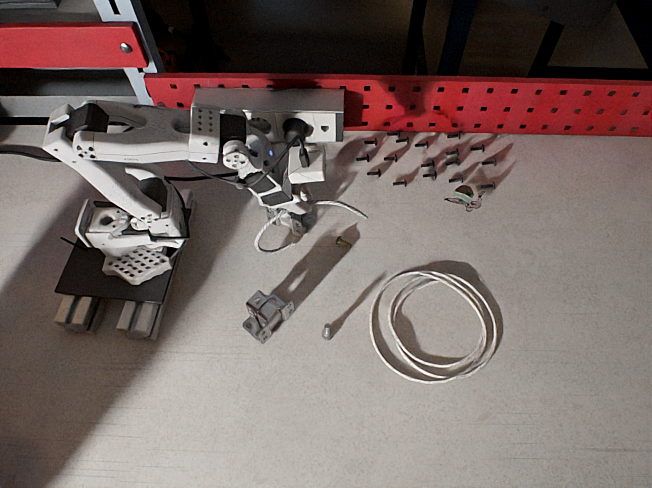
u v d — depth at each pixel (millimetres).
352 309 645
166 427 567
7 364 608
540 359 607
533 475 537
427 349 615
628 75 1724
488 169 770
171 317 641
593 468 539
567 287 659
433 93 735
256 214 728
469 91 730
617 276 668
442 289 660
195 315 642
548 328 628
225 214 728
